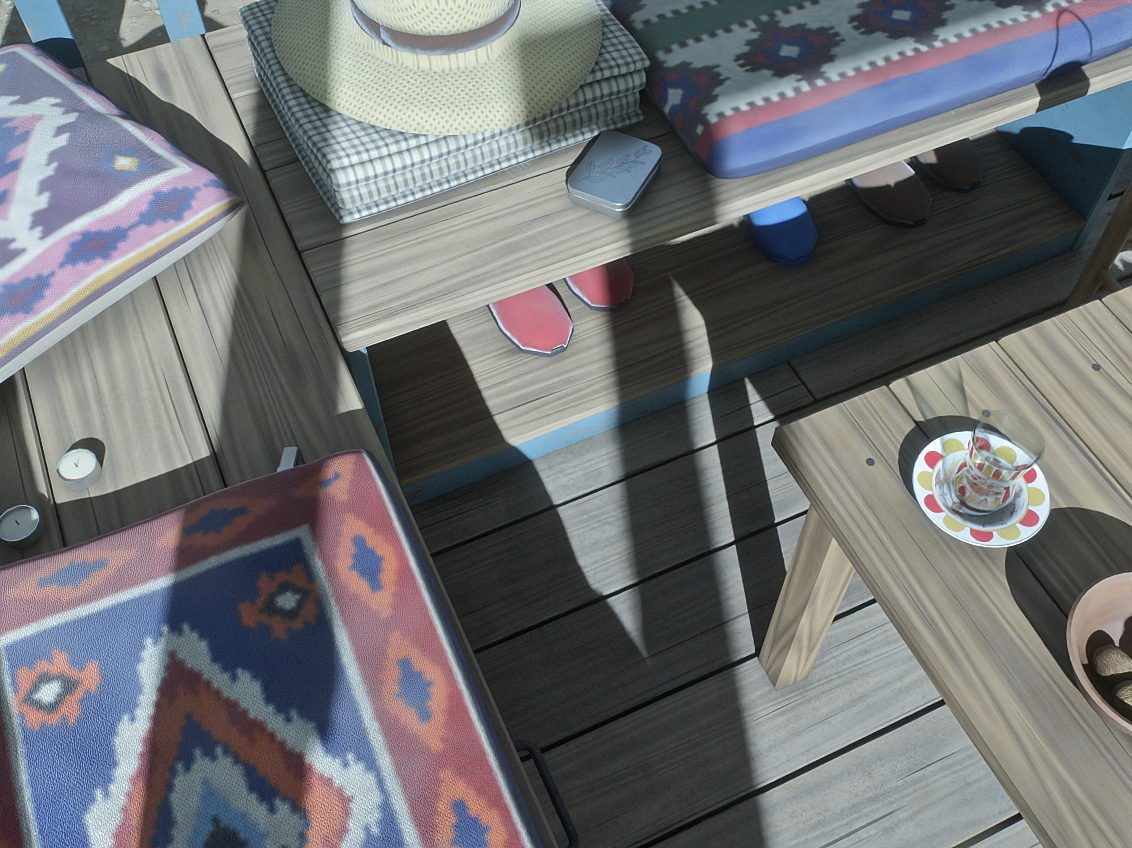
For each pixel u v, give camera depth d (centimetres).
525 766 130.6
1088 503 97.4
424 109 119.4
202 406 111.3
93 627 90.1
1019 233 168.3
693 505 150.3
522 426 149.0
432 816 81.5
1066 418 102.8
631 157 127.6
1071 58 134.9
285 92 123.7
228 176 129.6
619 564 145.4
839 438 101.4
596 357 155.5
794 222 164.1
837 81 127.9
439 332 158.2
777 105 125.9
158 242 115.3
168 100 137.2
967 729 88.0
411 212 126.3
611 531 148.1
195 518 96.2
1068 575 93.5
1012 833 126.0
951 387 104.5
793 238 163.1
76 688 87.8
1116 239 152.3
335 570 92.9
